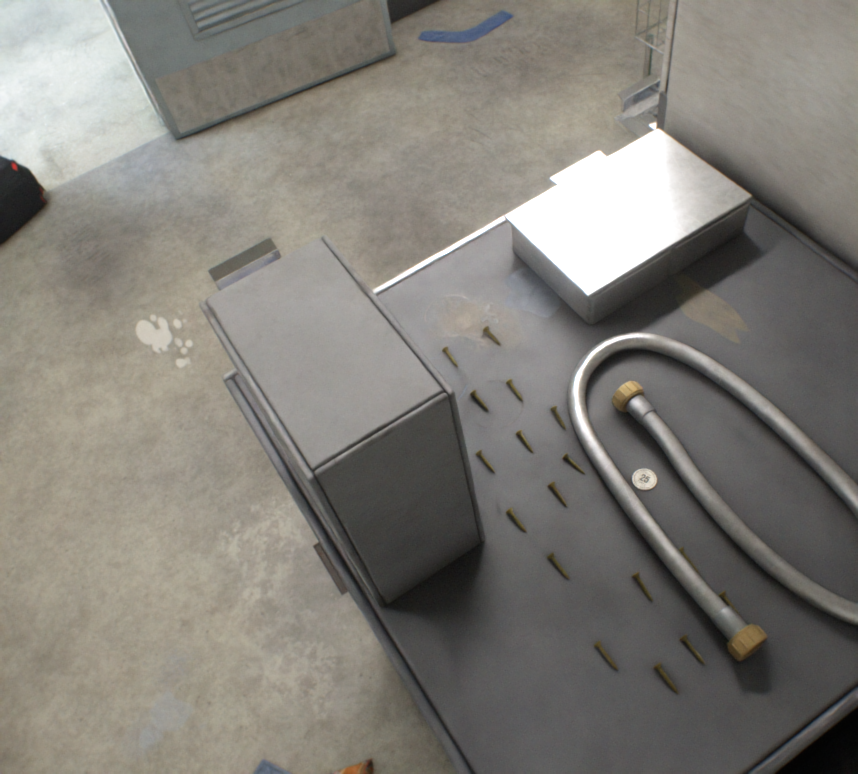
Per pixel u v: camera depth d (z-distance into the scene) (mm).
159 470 2227
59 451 2311
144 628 1975
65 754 1831
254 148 2960
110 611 2012
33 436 2354
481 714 717
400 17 3290
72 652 1966
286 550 2039
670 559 750
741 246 974
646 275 926
